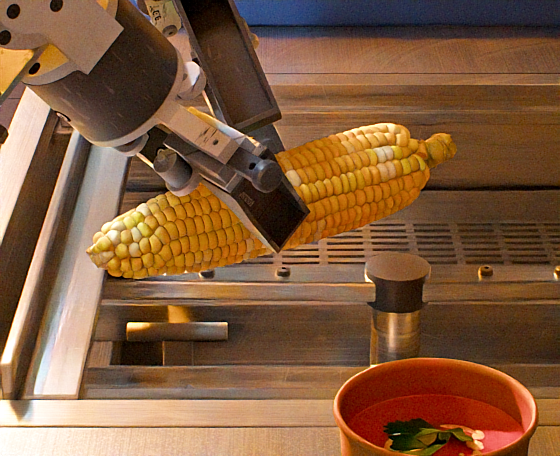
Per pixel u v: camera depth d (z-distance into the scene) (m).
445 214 1.552
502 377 0.801
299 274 1.269
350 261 1.471
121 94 0.668
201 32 0.766
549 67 1.556
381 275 1.253
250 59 0.764
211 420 0.961
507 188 1.556
